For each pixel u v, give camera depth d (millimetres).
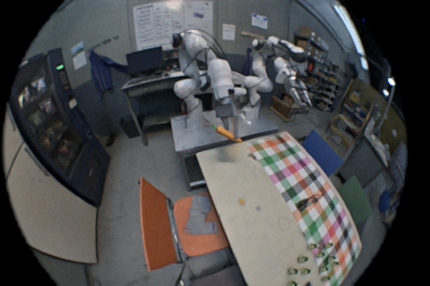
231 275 406
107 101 1570
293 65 426
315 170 557
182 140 843
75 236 439
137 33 1023
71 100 714
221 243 560
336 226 279
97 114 1629
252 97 885
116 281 427
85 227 632
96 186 1041
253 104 920
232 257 762
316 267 176
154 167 1491
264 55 699
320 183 487
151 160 1574
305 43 1288
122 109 1789
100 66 1105
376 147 430
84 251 433
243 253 319
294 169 577
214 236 593
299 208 411
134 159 1582
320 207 388
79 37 564
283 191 491
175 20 1053
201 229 616
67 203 529
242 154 672
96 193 1000
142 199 429
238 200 482
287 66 445
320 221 337
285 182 526
